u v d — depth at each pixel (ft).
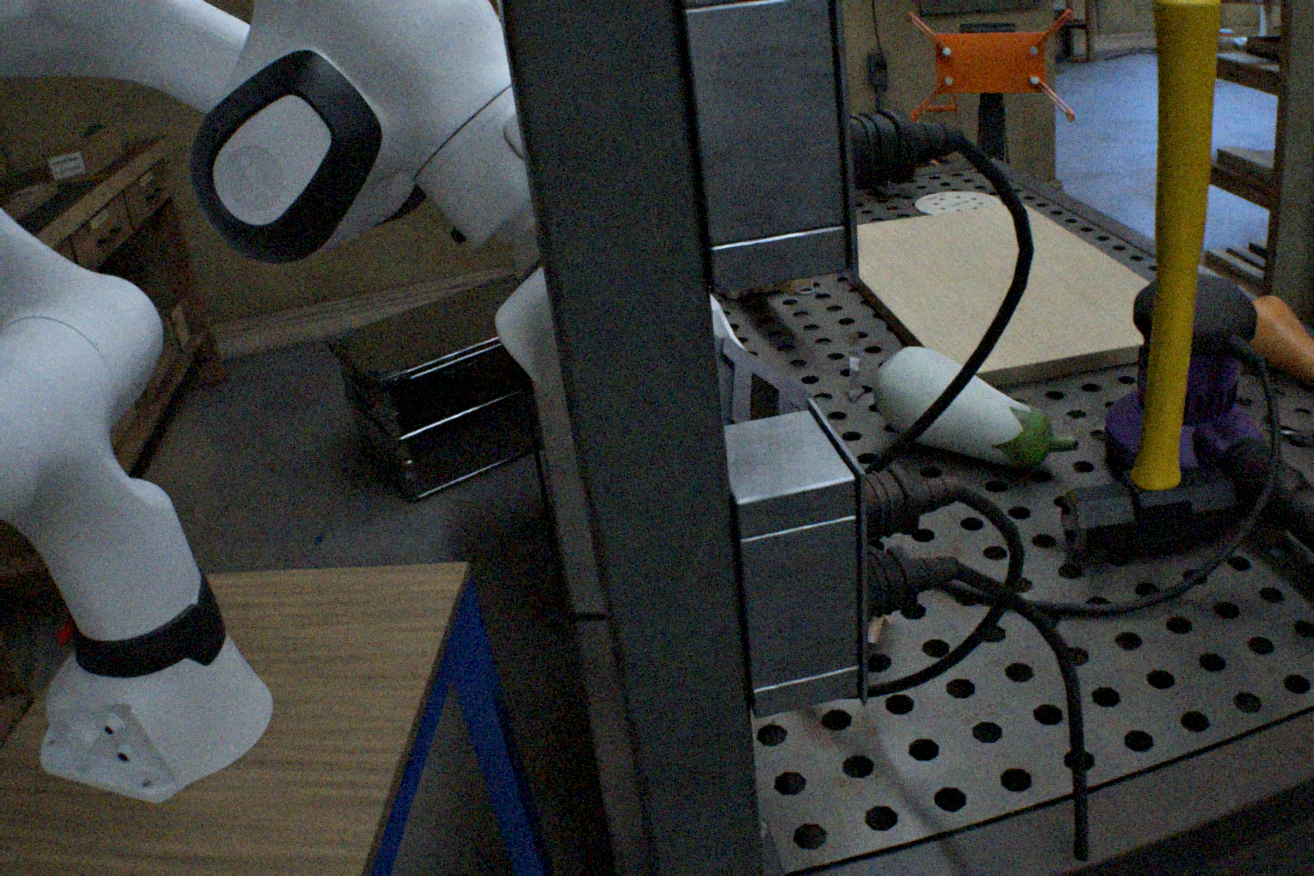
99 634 2.407
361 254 11.873
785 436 1.282
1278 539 2.193
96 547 2.275
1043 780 1.726
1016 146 12.485
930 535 2.520
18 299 2.210
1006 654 2.035
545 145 0.965
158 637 2.439
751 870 1.480
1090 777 1.709
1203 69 1.722
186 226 11.368
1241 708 2.110
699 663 1.276
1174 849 1.577
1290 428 2.557
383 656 2.982
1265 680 1.818
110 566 2.320
